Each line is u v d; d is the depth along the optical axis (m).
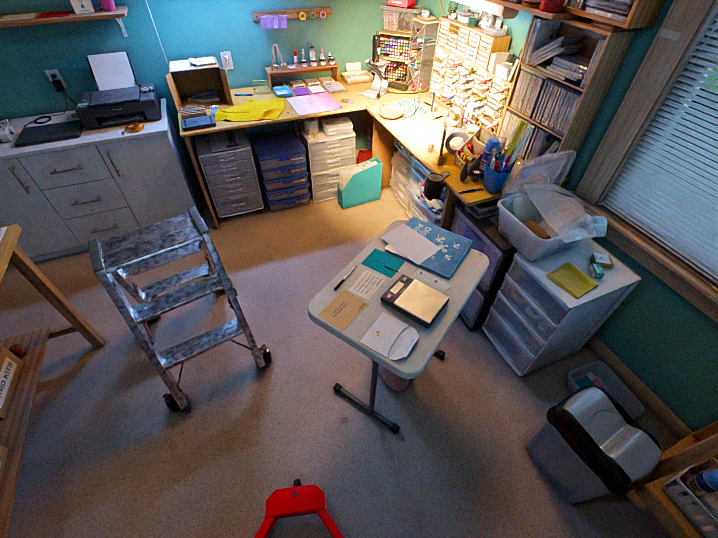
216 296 2.171
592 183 1.693
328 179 2.781
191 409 1.681
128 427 1.613
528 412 1.708
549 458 1.438
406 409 1.707
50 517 1.360
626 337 1.757
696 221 1.368
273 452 1.557
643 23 1.272
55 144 1.936
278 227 2.649
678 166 1.372
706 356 1.436
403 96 2.533
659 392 1.668
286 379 1.802
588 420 1.264
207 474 1.488
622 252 1.661
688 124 1.300
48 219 2.162
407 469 1.522
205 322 2.034
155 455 1.534
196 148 2.322
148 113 2.119
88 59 2.107
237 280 2.267
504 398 1.756
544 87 1.646
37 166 1.950
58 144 1.936
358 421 1.662
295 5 2.374
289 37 2.490
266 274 2.310
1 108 2.120
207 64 2.226
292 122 2.918
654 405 1.696
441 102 2.437
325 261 2.407
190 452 1.547
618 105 1.498
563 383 1.818
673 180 1.391
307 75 2.714
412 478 1.498
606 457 1.174
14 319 2.012
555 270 1.503
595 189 1.690
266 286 2.237
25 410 1.439
